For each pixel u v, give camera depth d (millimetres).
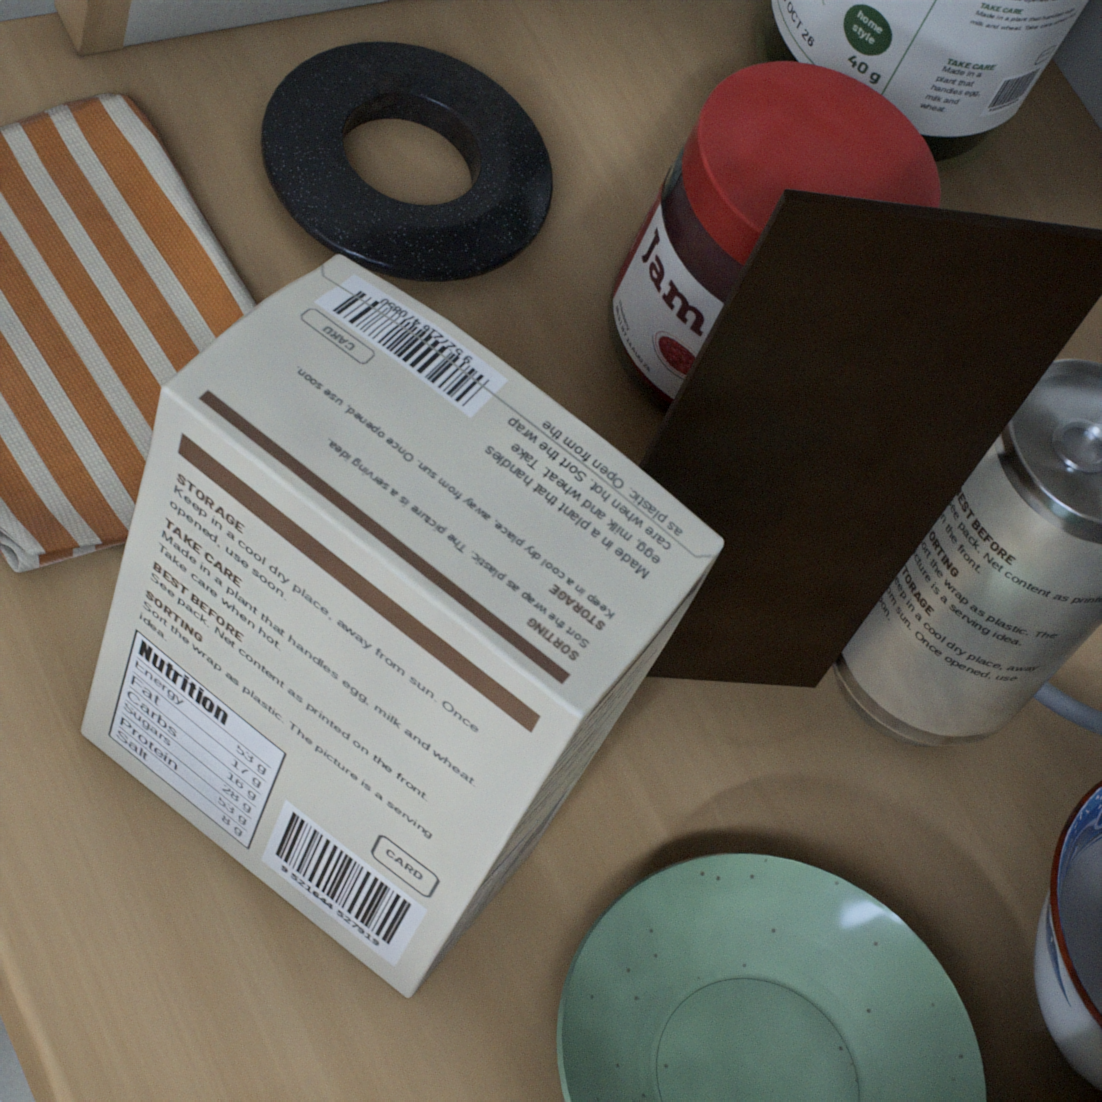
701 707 582
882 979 543
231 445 419
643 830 560
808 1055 536
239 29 651
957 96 661
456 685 428
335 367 433
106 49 633
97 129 615
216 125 632
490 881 495
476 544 422
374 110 644
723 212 565
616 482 437
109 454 569
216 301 596
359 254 613
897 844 578
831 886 547
